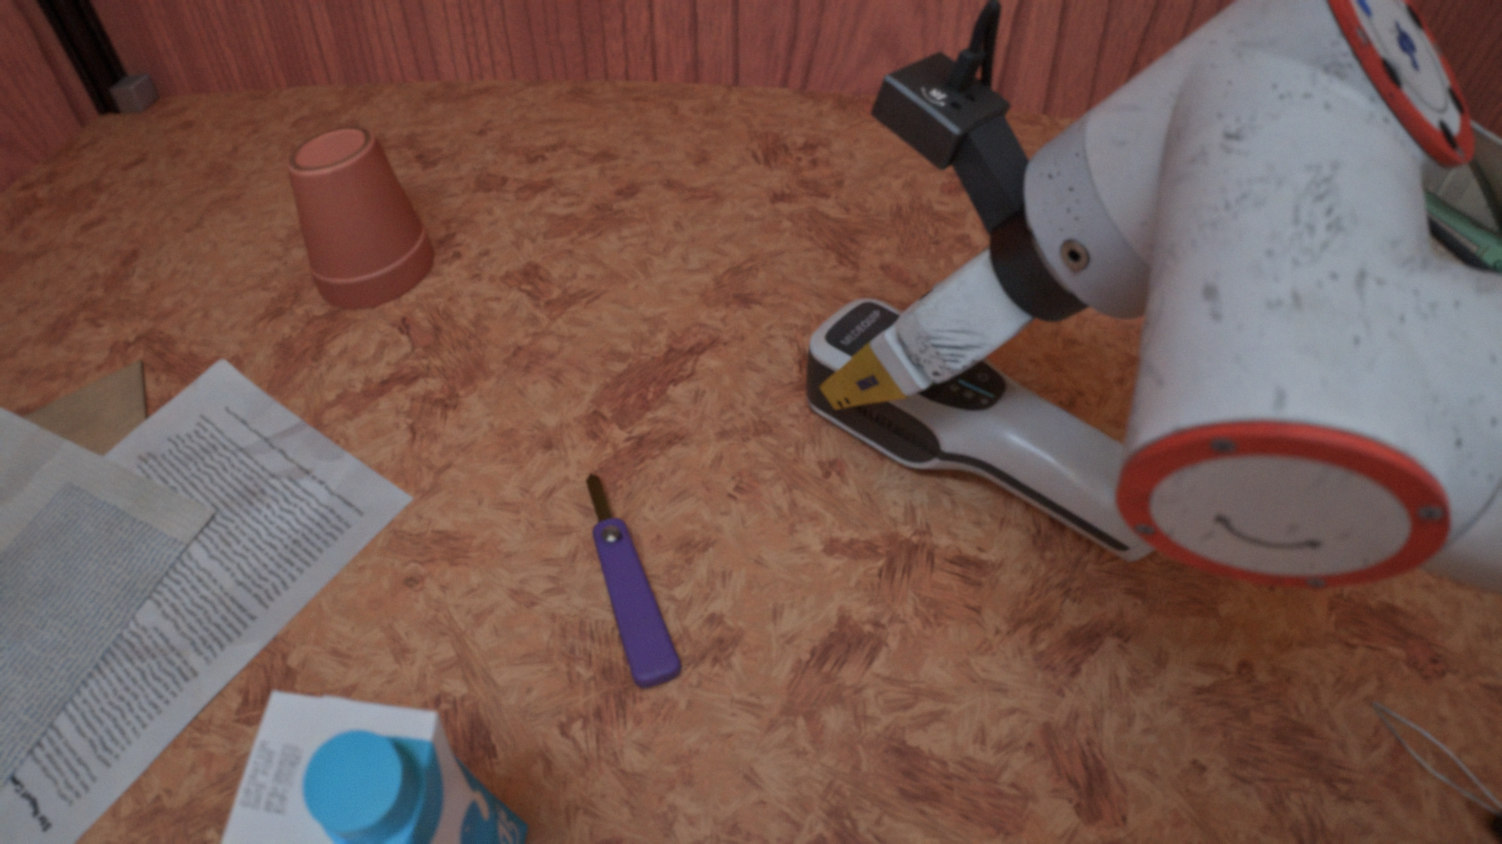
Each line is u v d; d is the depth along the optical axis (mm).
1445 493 133
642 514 438
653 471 458
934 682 371
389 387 506
